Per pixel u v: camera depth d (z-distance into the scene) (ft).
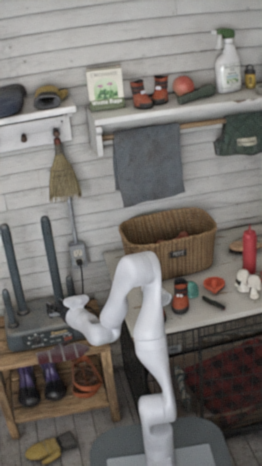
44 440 7.497
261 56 7.234
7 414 7.470
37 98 6.147
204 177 7.860
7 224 7.037
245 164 7.881
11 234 7.631
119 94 6.718
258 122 7.178
